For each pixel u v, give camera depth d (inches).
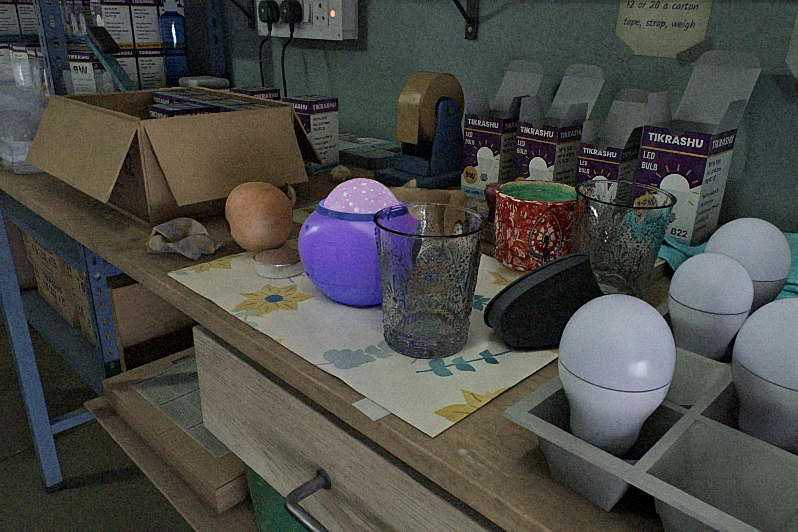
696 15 30.42
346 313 21.06
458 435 15.19
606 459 11.76
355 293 20.88
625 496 13.35
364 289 20.68
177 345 69.01
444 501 15.64
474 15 39.29
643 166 27.89
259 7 50.55
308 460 20.06
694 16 30.50
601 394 11.85
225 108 32.56
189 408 53.08
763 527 12.12
